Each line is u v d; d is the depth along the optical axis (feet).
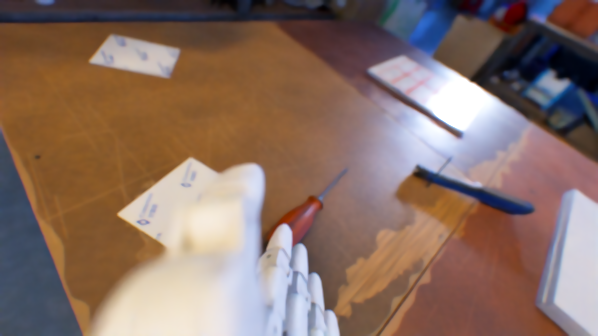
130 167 0.850
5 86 0.914
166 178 0.859
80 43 1.182
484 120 1.954
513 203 1.215
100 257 0.661
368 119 1.478
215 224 0.177
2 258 2.599
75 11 4.773
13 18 4.331
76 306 0.586
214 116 1.124
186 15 6.064
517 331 0.869
